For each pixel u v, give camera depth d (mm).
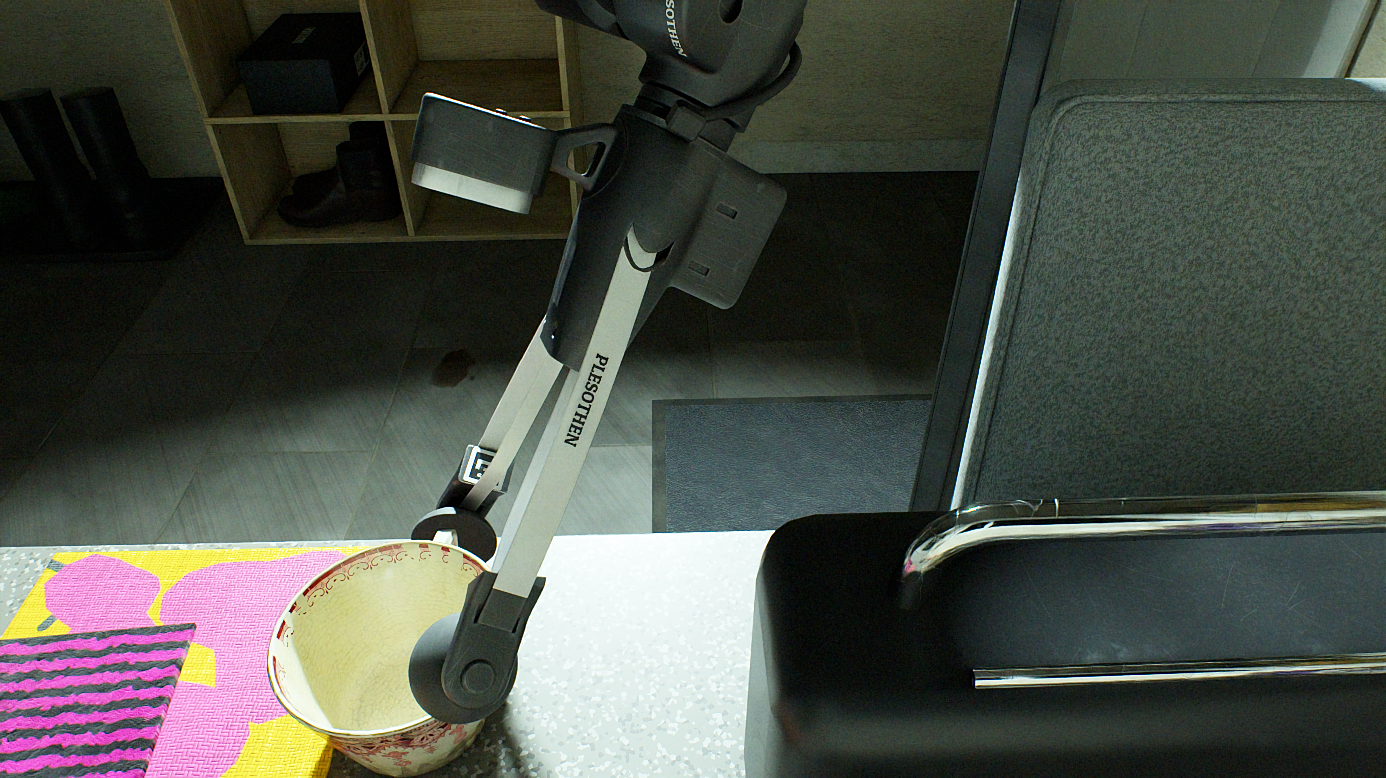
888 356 1837
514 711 405
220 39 2042
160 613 444
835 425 1664
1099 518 240
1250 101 568
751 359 1829
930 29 2250
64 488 1552
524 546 319
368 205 2214
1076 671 235
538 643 433
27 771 377
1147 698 240
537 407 401
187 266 2112
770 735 262
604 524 1487
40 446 1636
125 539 1463
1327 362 670
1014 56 735
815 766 244
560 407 348
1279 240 609
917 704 239
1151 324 640
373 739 333
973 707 239
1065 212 597
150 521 1494
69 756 382
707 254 350
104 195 2074
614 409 1712
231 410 1712
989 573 268
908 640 250
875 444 1624
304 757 386
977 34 2260
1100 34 1806
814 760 243
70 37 2193
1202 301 633
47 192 2057
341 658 401
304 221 2208
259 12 2168
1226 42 1400
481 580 318
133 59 2231
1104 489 729
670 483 1550
